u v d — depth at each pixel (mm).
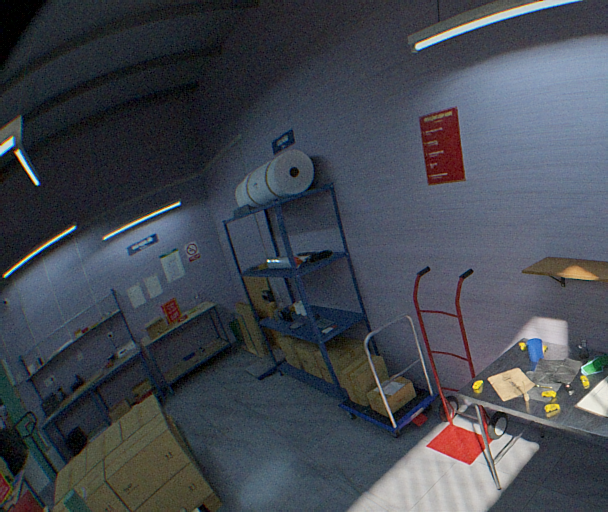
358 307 2910
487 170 1745
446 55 1435
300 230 2754
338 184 2246
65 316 1937
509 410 1685
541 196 1713
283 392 3219
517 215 1826
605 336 2004
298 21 1526
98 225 2100
